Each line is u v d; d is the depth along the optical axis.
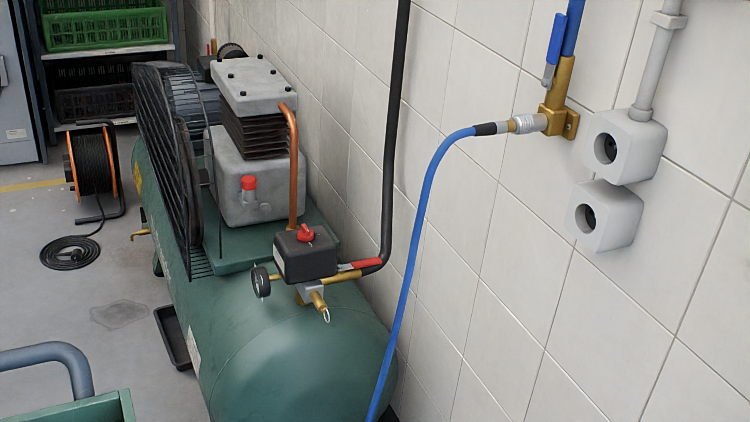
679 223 0.806
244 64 1.618
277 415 1.379
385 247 1.444
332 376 1.392
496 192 1.155
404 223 1.498
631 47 0.829
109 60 3.374
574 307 1.011
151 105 1.662
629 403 0.934
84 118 3.099
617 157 0.801
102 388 1.916
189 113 1.856
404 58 1.334
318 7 1.757
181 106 1.843
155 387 1.936
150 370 1.989
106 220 2.621
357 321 1.445
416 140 1.384
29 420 0.728
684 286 0.814
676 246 0.816
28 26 3.187
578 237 0.889
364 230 1.717
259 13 2.248
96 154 2.532
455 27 1.186
